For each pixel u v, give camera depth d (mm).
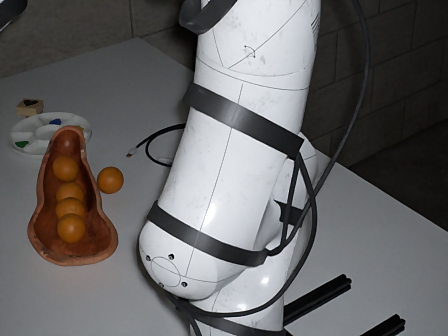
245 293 904
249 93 729
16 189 1541
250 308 899
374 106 3154
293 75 729
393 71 3135
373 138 3241
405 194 3067
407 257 1356
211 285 787
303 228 1426
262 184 782
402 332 1213
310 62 741
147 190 1531
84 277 1329
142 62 1980
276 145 761
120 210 1480
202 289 789
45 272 1342
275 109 743
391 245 1382
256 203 787
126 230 1431
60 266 1353
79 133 1596
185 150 795
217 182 774
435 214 2961
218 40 714
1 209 1489
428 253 1363
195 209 777
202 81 753
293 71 726
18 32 2078
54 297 1291
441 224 2911
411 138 3398
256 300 902
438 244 1382
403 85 3214
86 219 1429
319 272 1328
